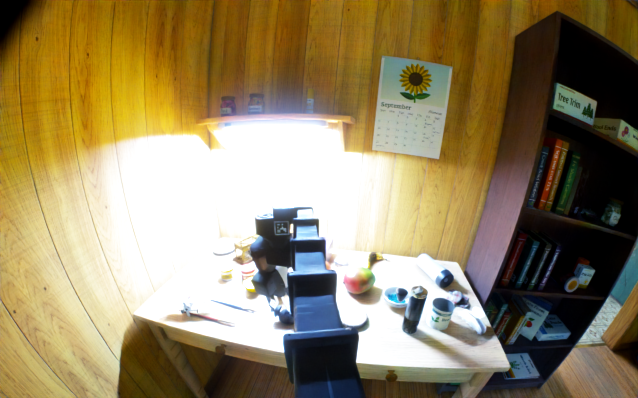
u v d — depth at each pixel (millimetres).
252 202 1057
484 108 802
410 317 647
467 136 866
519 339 1083
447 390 1253
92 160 392
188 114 732
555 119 583
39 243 276
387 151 917
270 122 758
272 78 790
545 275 851
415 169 952
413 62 736
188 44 585
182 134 734
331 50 733
